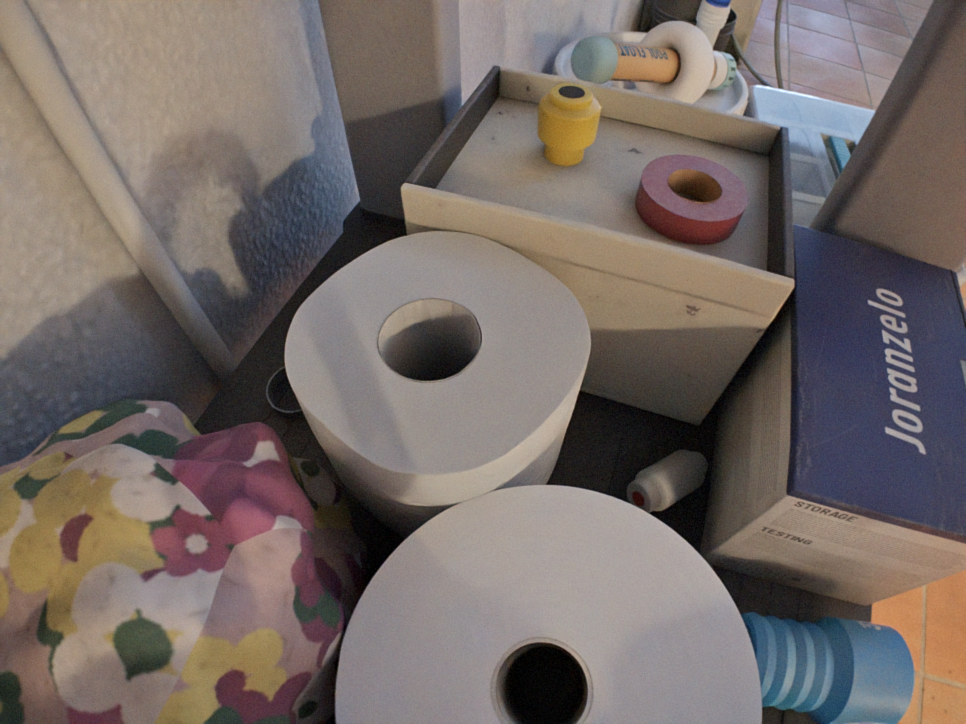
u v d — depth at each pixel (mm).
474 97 275
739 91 836
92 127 200
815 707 188
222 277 331
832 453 179
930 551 174
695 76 716
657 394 286
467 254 230
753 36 2023
